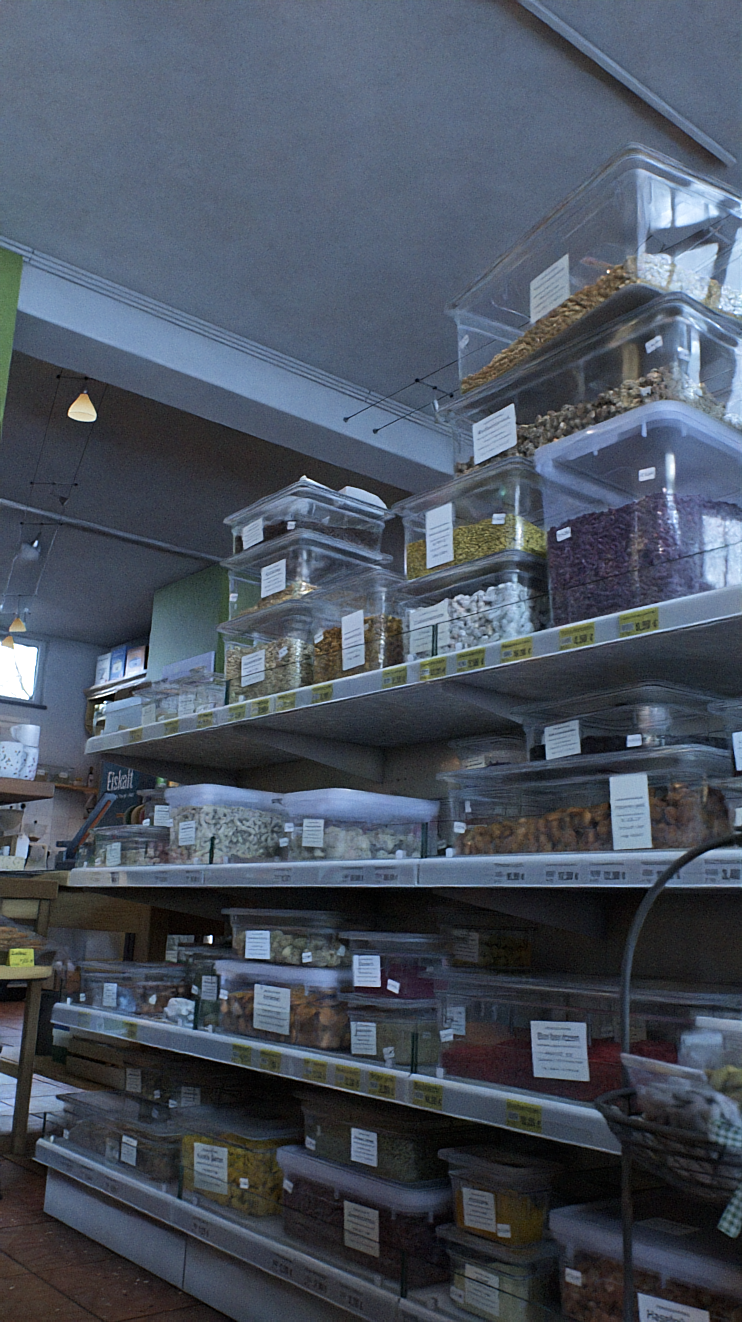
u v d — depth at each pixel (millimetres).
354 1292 1663
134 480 6109
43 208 3769
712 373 4692
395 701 2047
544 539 1836
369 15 2911
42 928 3345
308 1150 1906
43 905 3358
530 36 2958
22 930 8503
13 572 7876
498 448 1863
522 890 1887
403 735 2414
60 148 3468
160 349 4332
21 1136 3211
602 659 1668
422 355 4641
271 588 2345
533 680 1828
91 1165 2375
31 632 9563
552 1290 1629
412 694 1978
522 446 1830
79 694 9758
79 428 5478
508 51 3012
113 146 3449
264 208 3721
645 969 1928
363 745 2573
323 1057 1842
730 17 2871
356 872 1862
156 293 4257
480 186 3566
